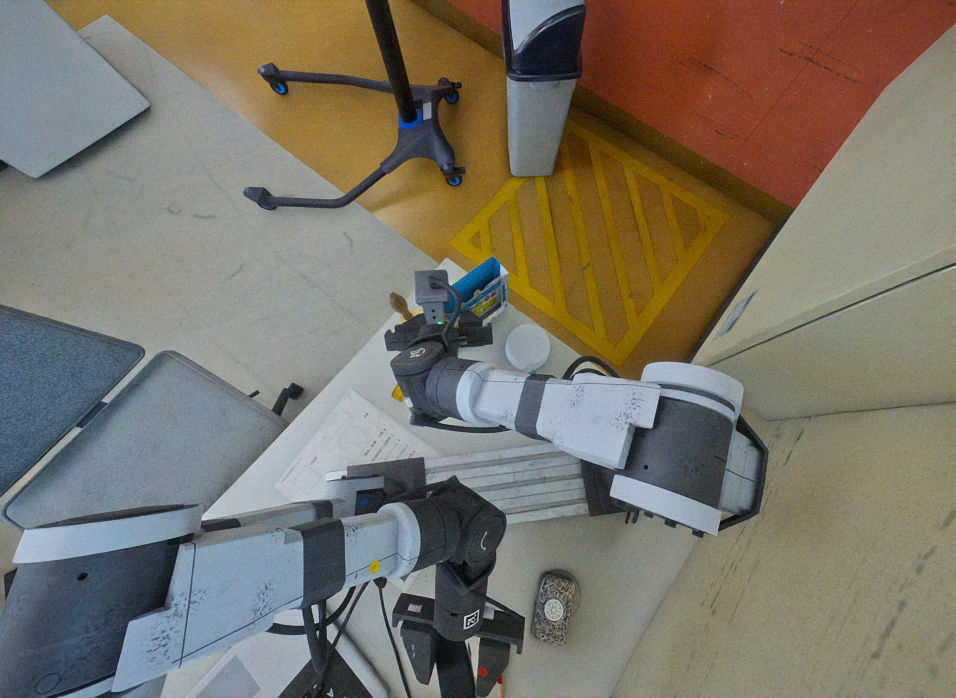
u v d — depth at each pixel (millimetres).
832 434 525
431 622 404
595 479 603
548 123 1401
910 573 345
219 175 1672
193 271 1543
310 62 1860
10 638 170
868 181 554
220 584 204
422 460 608
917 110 596
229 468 887
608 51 1520
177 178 1664
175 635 188
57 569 177
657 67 1450
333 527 257
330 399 684
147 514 197
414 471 603
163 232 1590
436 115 1571
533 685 568
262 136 1734
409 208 1638
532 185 1677
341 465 649
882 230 415
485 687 417
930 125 512
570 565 613
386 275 1547
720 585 516
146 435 909
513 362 673
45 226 1587
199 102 1778
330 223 1612
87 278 1528
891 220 414
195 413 920
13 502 882
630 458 226
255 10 1940
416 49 1893
